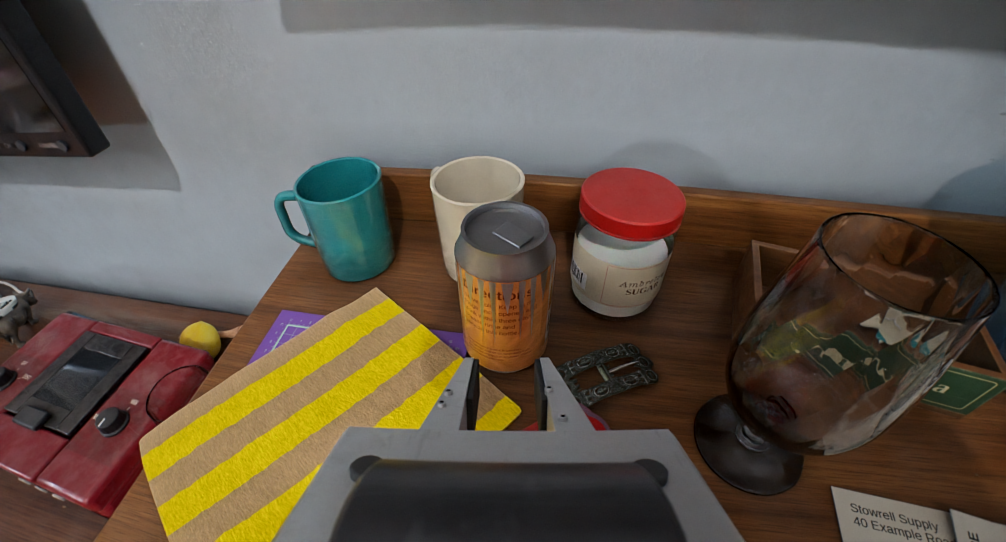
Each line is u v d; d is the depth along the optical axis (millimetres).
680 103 368
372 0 356
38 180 609
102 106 487
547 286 273
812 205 372
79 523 471
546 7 336
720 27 320
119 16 402
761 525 239
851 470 257
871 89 324
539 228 267
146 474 276
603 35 343
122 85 460
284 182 521
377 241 392
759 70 335
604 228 304
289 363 339
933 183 364
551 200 427
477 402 150
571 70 368
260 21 384
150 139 511
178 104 466
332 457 74
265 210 561
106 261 731
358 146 466
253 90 438
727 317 357
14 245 761
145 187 574
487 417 301
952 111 320
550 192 421
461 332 362
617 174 335
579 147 419
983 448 258
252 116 461
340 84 418
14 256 792
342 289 407
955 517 224
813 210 374
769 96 347
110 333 559
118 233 663
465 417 126
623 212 298
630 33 337
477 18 352
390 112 430
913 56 301
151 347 540
